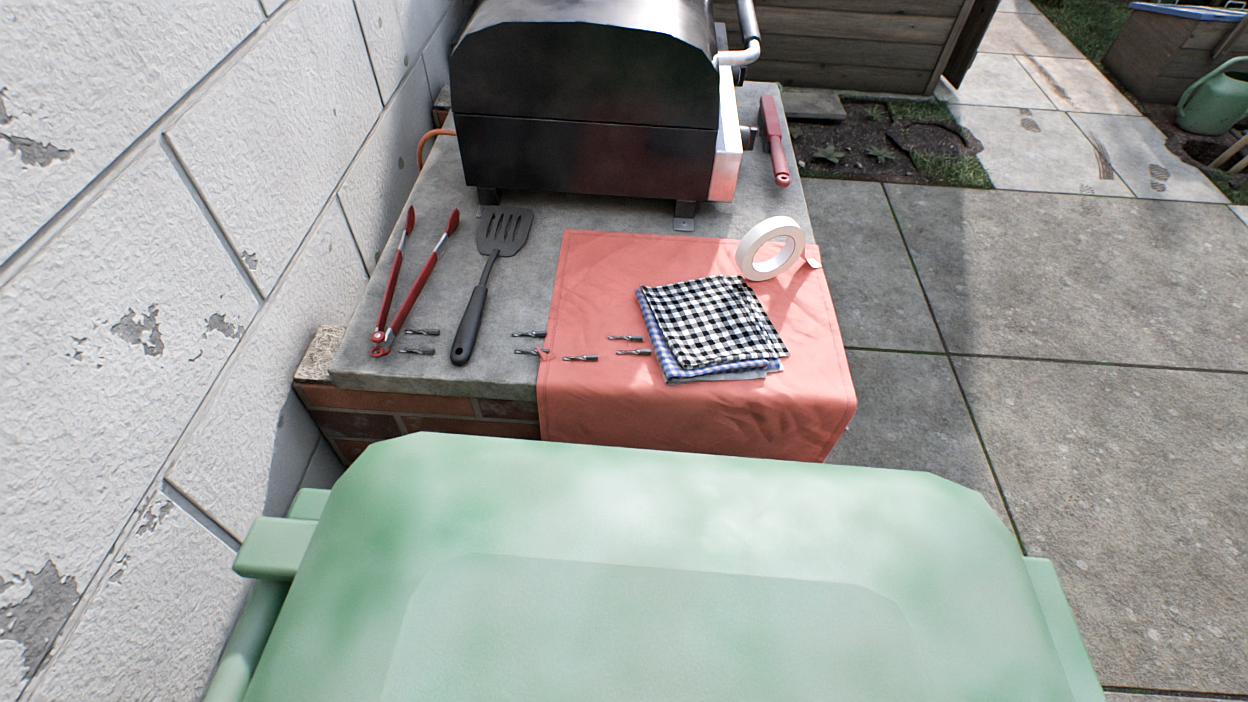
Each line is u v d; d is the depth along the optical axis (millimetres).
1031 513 1550
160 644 568
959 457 1651
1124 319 2028
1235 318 2053
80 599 482
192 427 595
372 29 922
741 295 801
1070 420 1746
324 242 819
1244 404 1811
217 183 603
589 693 323
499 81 763
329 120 811
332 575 368
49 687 457
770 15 2738
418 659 330
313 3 754
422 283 785
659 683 327
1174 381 1859
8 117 400
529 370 716
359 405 776
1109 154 2714
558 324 764
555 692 323
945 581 376
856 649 343
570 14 717
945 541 396
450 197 927
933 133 2789
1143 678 1307
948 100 2979
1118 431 1728
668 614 351
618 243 871
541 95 774
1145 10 3127
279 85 695
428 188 939
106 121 473
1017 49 3407
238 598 682
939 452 1659
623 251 860
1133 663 1326
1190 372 1886
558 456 440
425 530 381
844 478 439
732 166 840
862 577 370
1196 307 2081
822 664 337
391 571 363
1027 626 373
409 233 868
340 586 362
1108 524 1539
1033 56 3359
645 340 753
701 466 441
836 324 785
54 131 432
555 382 704
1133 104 3036
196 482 601
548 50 730
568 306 785
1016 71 3222
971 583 378
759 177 996
